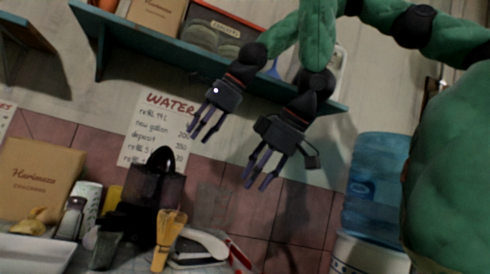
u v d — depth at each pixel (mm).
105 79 889
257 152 596
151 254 594
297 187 1108
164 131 938
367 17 718
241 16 1069
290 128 526
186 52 805
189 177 963
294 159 1111
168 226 544
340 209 1174
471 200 277
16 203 584
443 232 291
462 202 282
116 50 906
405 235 375
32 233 531
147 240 634
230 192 1011
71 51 860
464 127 304
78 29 871
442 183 302
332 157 1175
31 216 544
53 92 837
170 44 776
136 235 623
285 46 697
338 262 930
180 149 953
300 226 1102
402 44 674
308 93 520
